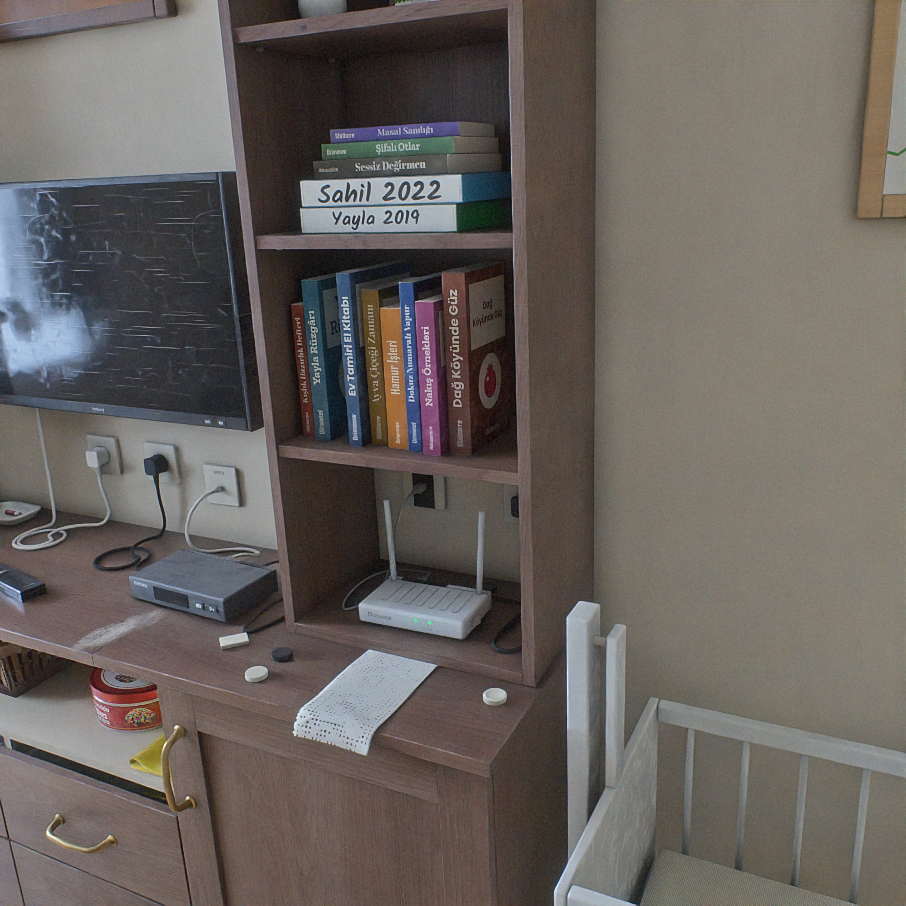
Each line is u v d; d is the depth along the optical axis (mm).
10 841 1667
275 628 1419
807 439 1221
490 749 1099
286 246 1203
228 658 1336
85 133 1637
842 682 1297
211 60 1472
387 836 1221
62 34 1595
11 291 1700
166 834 1437
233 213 1438
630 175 1225
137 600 1536
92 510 1933
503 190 1205
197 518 1795
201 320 1510
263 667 1291
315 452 1282
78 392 1698
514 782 1187
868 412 1176
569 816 1192
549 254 1115
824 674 1305
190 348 1540
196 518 1797
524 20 979
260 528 1726
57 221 1593
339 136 1182
